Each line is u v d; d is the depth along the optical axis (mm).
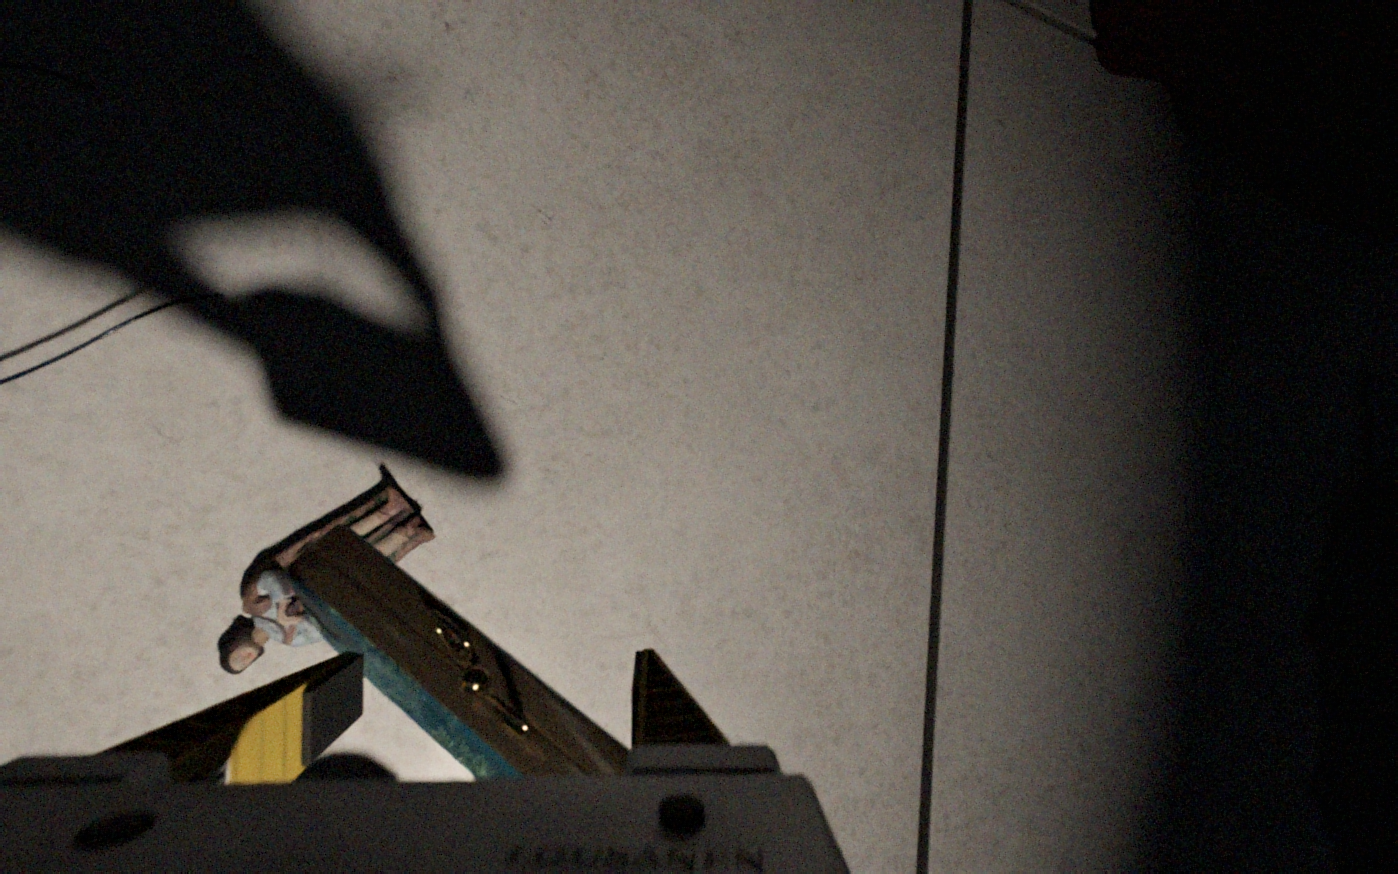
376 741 410
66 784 114
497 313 464
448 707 188
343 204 437
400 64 460
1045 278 653
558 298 481
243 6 429
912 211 604
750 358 530
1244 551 711
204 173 411
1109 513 648
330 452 418
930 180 616
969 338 611
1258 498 729
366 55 452
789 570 521
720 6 557
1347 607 747
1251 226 779
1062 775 593
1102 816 603
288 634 384
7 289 371
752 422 524
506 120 482
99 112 395
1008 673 584
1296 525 746
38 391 371
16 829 95
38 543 364
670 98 531
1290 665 716
